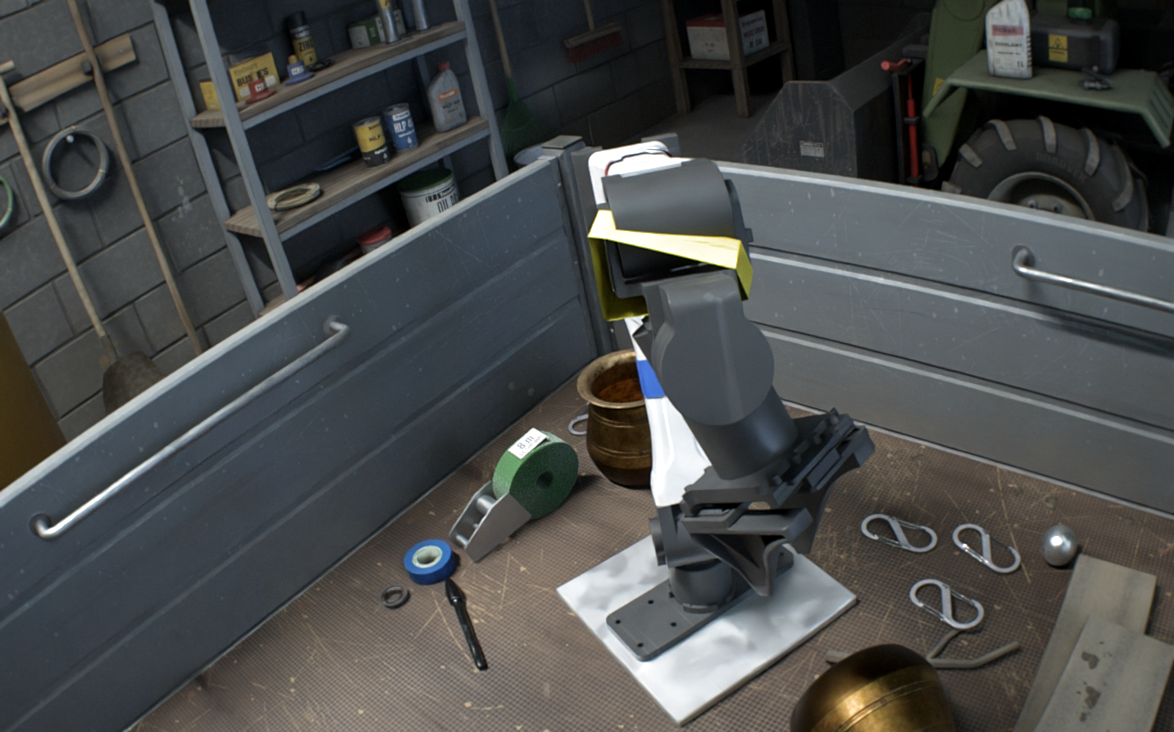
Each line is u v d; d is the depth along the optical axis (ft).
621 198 1.543
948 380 3.002
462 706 2.615
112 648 2.619
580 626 2.822
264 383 2.773
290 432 3.042
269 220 7.730
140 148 7.583
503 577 3.097
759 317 3.508
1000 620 2.399
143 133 7.561
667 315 1.428
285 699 2.745
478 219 3.490
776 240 3.240
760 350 1.355
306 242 9.378
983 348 2.820
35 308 7.107
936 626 2.461
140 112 7.469
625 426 3.222
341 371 3.168
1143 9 7.664
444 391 3.586
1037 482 2.861
